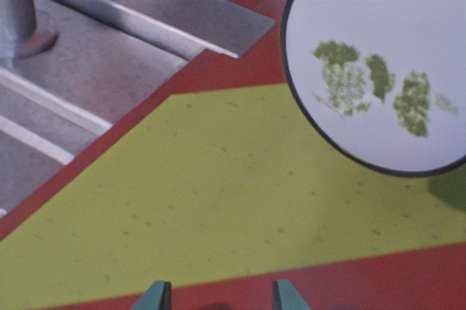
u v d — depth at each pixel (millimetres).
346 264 262
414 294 254
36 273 252
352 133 251
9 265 254
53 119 342
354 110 244
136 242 264
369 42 228
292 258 263
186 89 333
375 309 249
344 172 298
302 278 257
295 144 309
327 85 246
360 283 256
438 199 289
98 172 290
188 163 297
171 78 339
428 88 225
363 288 255
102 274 253
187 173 292
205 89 333
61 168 292
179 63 364
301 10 241
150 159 297
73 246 261
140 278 253
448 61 217
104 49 369
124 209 276
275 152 304
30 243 261
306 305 214
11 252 258
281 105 328
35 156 323
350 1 226
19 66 354
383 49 226
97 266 255
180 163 296
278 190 288
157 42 377
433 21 214
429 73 222
